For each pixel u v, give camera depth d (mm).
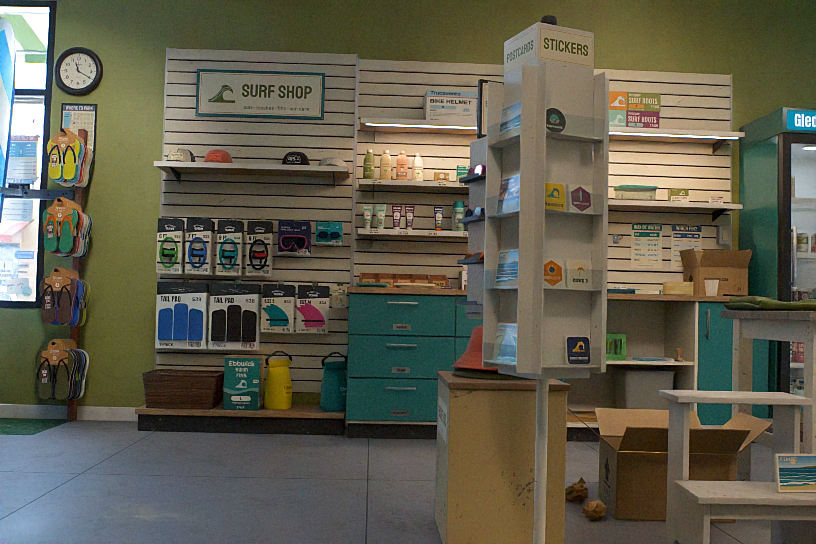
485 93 3050
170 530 2541
